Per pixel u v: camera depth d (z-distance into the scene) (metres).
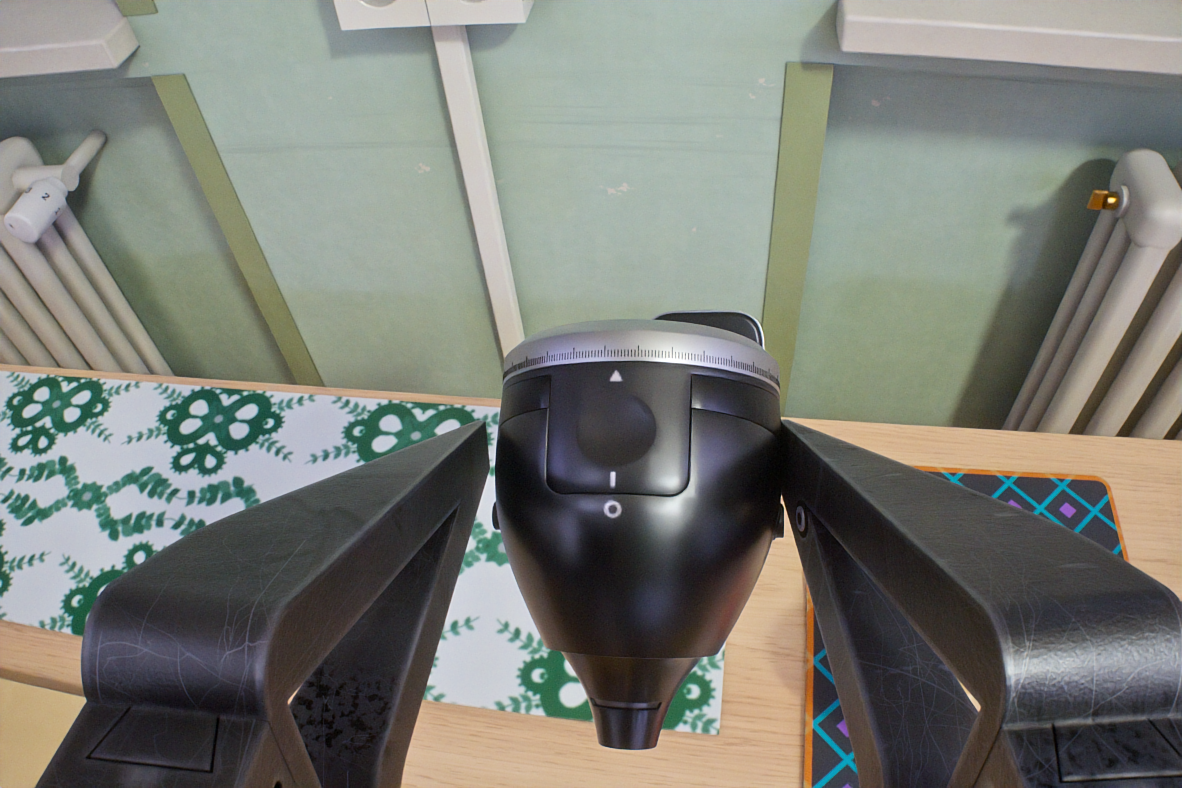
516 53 0.663
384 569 0.100
